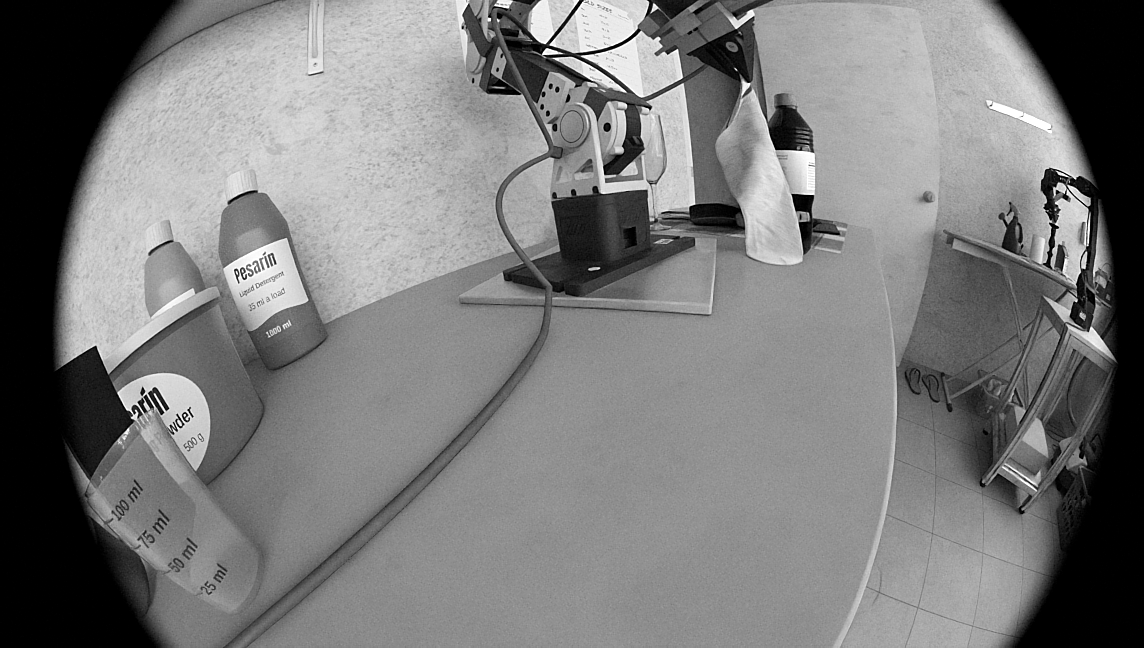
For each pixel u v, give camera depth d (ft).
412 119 1.128
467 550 0.253
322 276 1.086
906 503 1.908
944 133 1.869
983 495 1.235
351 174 1.036
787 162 0.842
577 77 0.864
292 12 0.405
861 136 2.920
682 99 2.396
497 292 0.928
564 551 0.250
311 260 1.027
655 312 0.705
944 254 2.776
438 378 0.569
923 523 1.581
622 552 0.242
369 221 1.174
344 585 0.193
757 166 0.853
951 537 1.202
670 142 2.448
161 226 0.290
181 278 0.400
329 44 0.657
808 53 2.729
